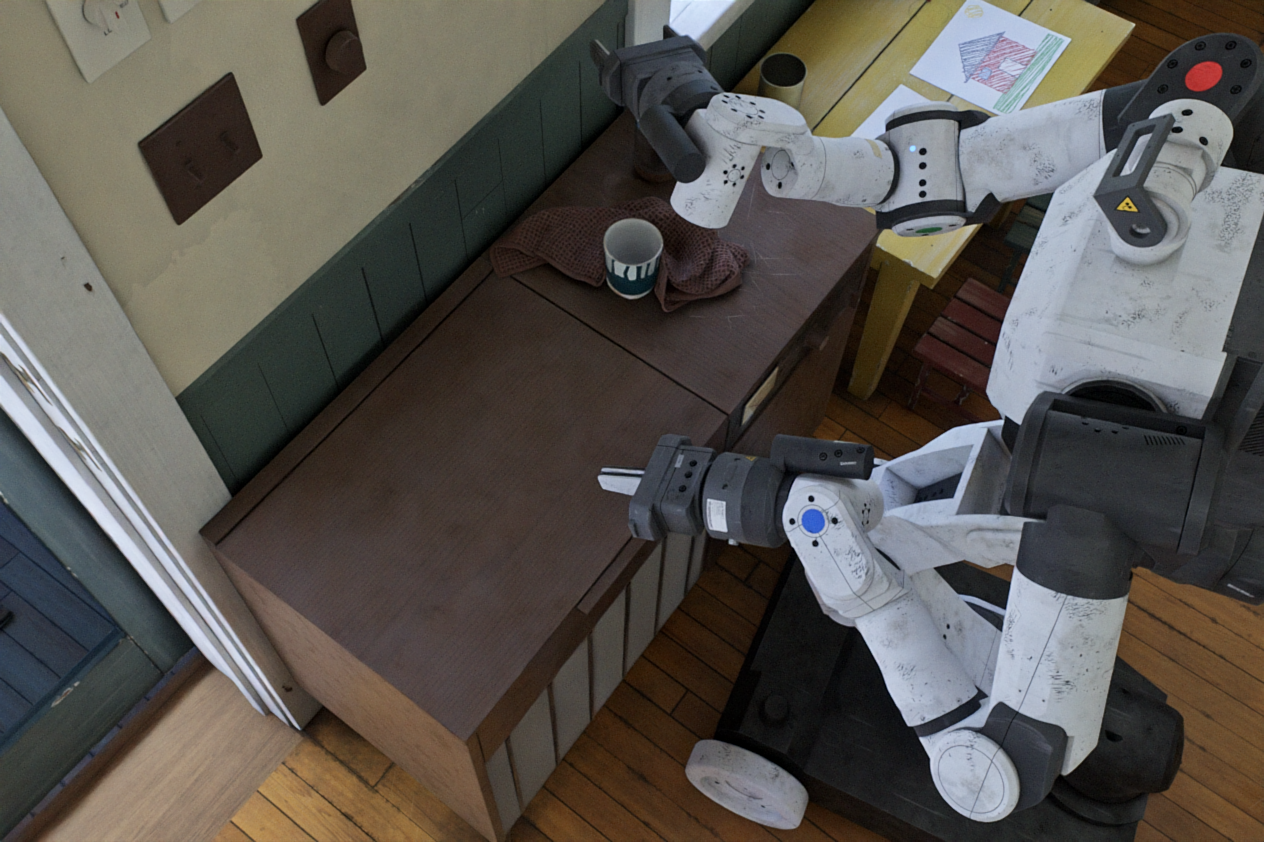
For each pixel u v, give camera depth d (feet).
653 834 6.916
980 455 5.076
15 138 3.394
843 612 3.895
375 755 7.109
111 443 4.380
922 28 7.649
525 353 5.581
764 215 5.998
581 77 5.905
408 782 7.037
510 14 5.126
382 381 5.509
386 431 5.369
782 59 7.059
